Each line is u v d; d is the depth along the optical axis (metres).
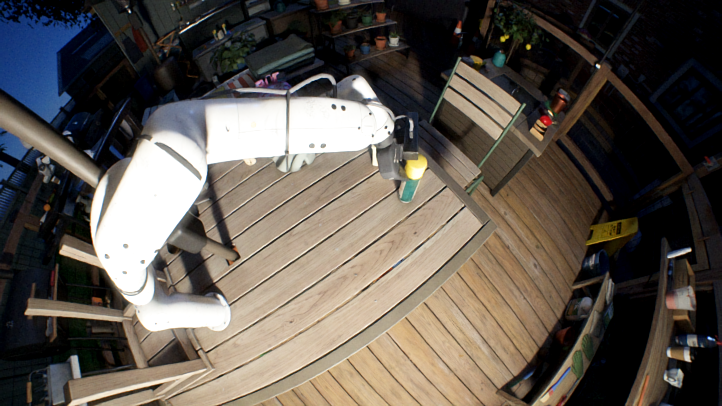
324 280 0.576
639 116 2.178
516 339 1.042
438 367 1.024
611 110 2.494
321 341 0.504
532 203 1.463
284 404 0.913
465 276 1.260
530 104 1.087
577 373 0.539
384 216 0.652
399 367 1.040
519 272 1.242
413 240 0.620
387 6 3.414
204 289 0.555
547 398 0.522
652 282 0.437
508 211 1.440
